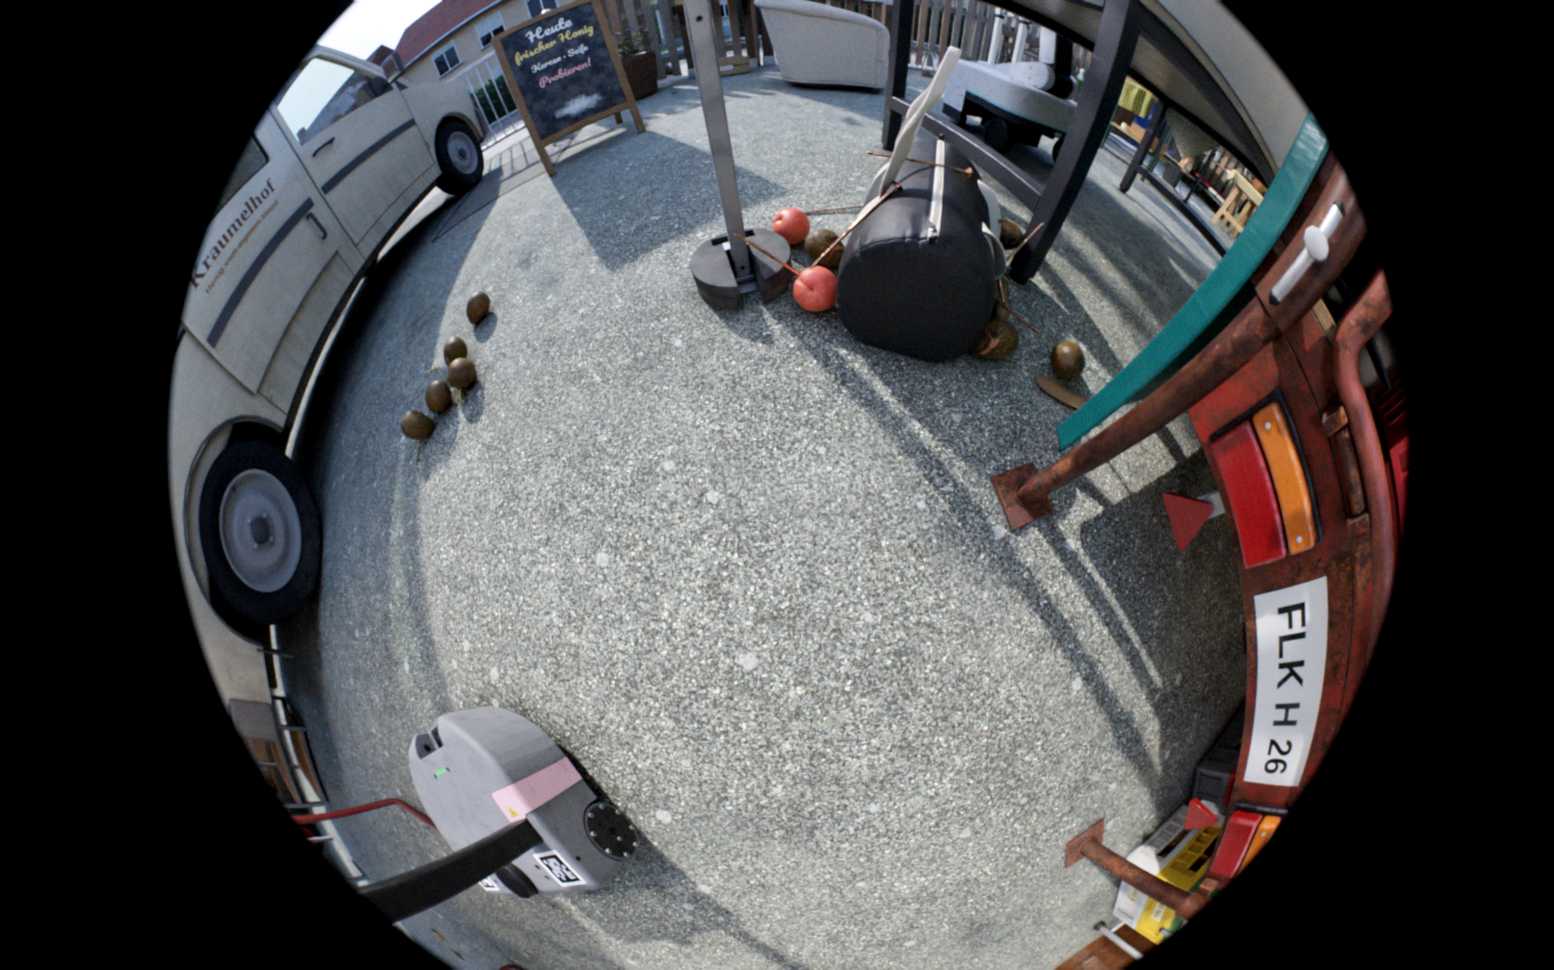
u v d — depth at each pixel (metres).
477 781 0.195
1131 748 0.271
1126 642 0.364
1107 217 0.872
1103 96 0.215
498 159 1.733
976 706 0.368
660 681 0.406
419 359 0.713
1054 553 0.443
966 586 0.439
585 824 0.239
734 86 1.604
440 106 0.780
